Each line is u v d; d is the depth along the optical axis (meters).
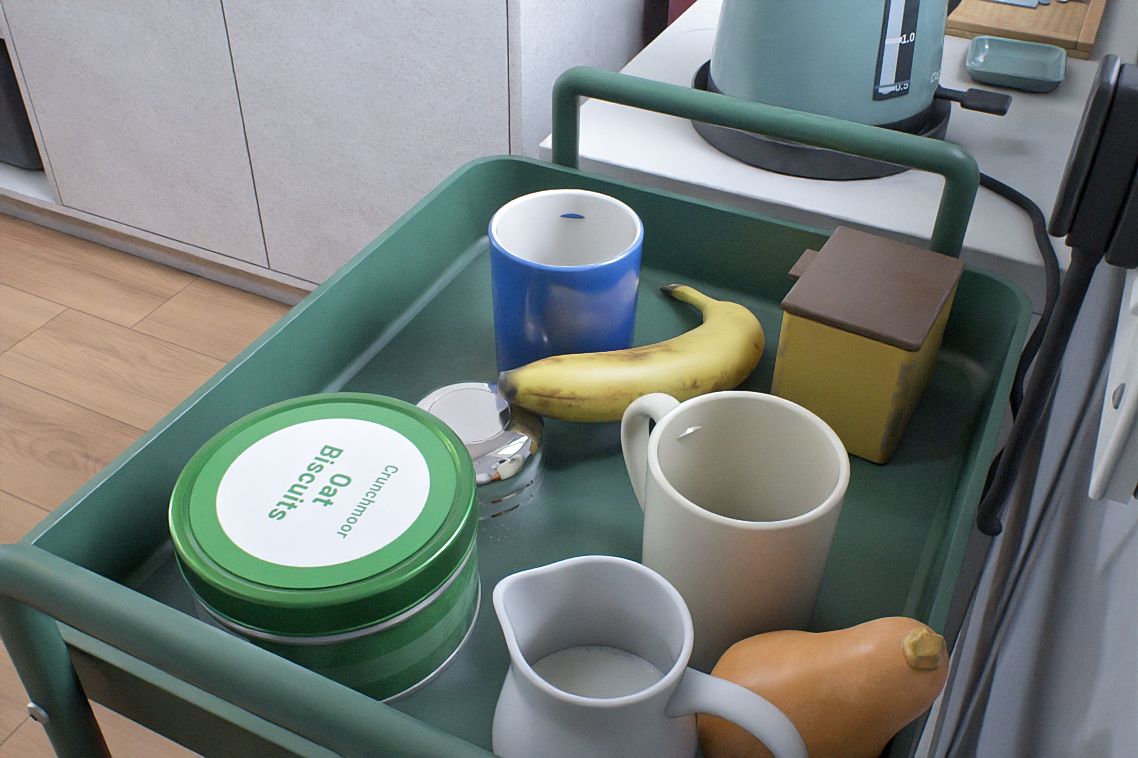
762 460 0.490
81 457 1.635
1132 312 0.238
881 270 0.574
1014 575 0.852
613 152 0.766
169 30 1.659
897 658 0.349
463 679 0.473
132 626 0.348
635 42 1.757
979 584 1.299
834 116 0.722
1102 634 0.398
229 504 0.454
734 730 0.398
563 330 0.570
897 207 0.712
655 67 0.877
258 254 1.855
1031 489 0.955
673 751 0.379
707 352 0.580
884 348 0.537
